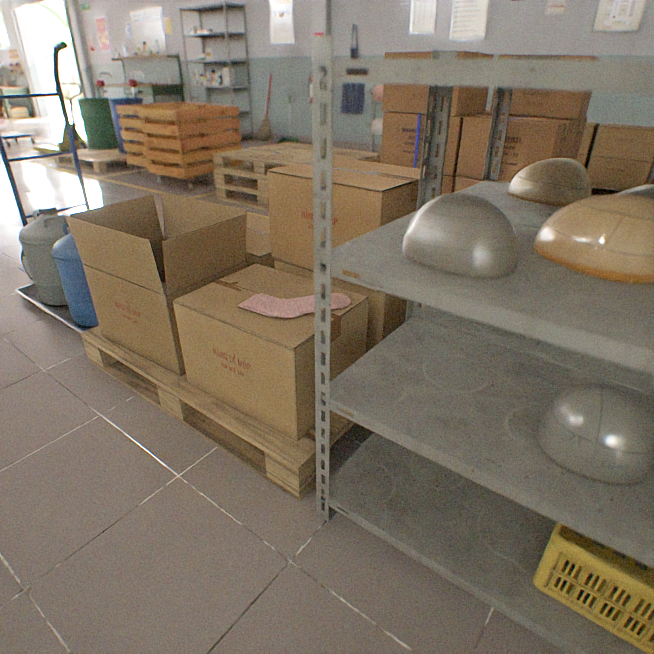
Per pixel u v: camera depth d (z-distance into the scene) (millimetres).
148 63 8684
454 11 5147
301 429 1201
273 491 1220
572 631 822
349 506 1073
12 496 1188
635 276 703
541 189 1148
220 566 1029
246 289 1339
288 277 1422
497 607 884
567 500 717
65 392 1585
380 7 5639
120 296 1469
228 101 7823
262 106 7416
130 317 1488
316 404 974
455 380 1002
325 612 941
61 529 1104
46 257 2027
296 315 1186
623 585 755
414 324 1224
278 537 1097
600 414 726
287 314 1183
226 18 6646
